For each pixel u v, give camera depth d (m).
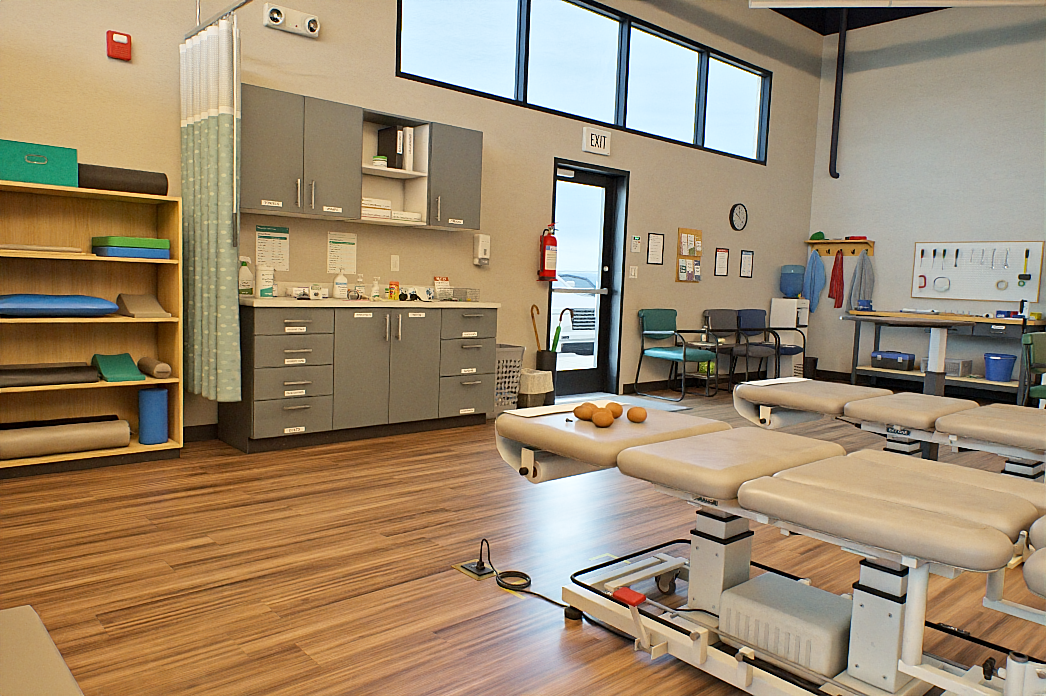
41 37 3.973
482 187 6.001
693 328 8.058
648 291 7.499
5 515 3.204
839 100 9.016
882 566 1.876
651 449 2.140
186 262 4.408
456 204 5.433
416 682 2.017
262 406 4.364
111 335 4.310
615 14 6.824
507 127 6.112
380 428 5.012
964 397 8.118
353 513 3.410
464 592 2.604
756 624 2.061
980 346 8.092
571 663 2.149
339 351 4.659
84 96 4.128
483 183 6.004
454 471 4.213
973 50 8.051
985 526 1.536
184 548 2.909
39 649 1.623
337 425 4.698
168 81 4.402
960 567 1.498
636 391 7.382
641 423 2.520
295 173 4.612
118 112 4.245
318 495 3.663
